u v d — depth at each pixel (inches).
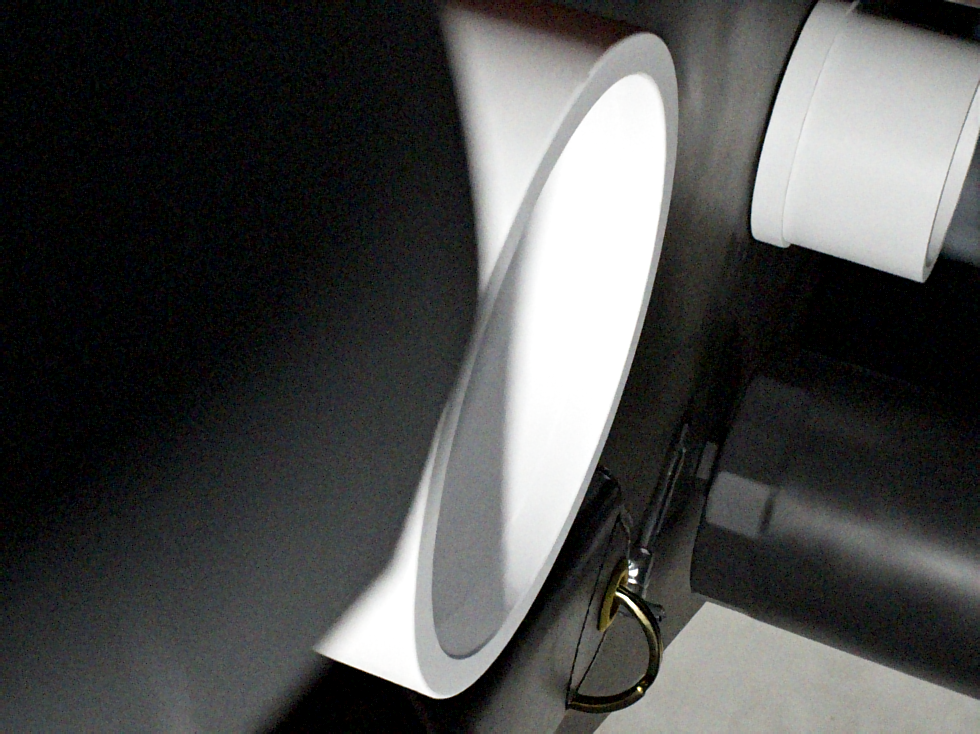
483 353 8.47
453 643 7.44
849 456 20.83
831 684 30.44
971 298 26.96
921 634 20.76
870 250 20.17
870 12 20.34
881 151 19.51
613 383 8.32
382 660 6.80
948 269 27.00
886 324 27.39
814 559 20.88
